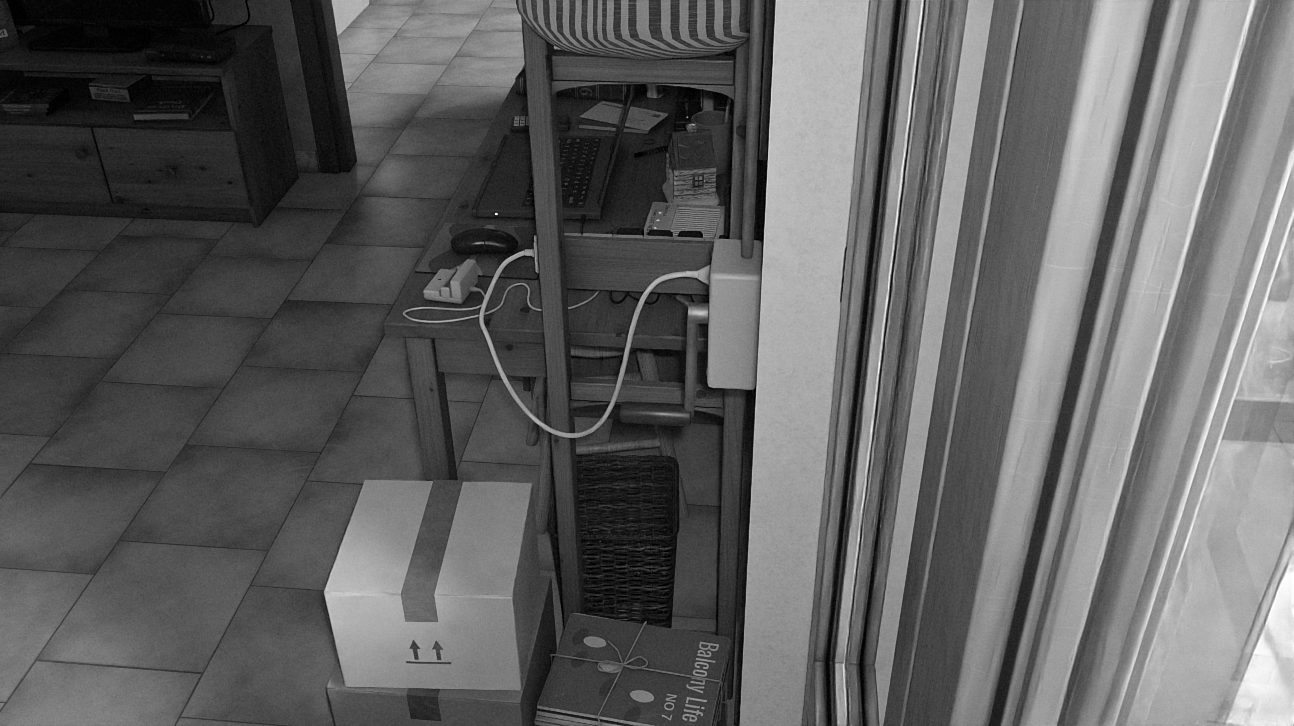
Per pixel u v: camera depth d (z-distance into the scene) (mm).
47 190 3674
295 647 2254
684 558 2442
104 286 3402
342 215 3757
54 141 3575
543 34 1428
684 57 1456
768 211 1111
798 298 1159
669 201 2126
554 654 1910
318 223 3713
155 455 2749
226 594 2373
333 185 3940
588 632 1952
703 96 2384
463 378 2994
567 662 1899
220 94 3738
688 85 1516
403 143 4221
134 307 3303
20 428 2841
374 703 1797
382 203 3824
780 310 1169
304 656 2235
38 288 3396
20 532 2534
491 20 5350
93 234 3669
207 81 3835
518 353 1831
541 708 1828
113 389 2973
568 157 2265
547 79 1518
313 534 2517
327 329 3194
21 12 3551
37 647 2262
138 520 2561
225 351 3111
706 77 1507
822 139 1066
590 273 1723
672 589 2203
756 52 1078
